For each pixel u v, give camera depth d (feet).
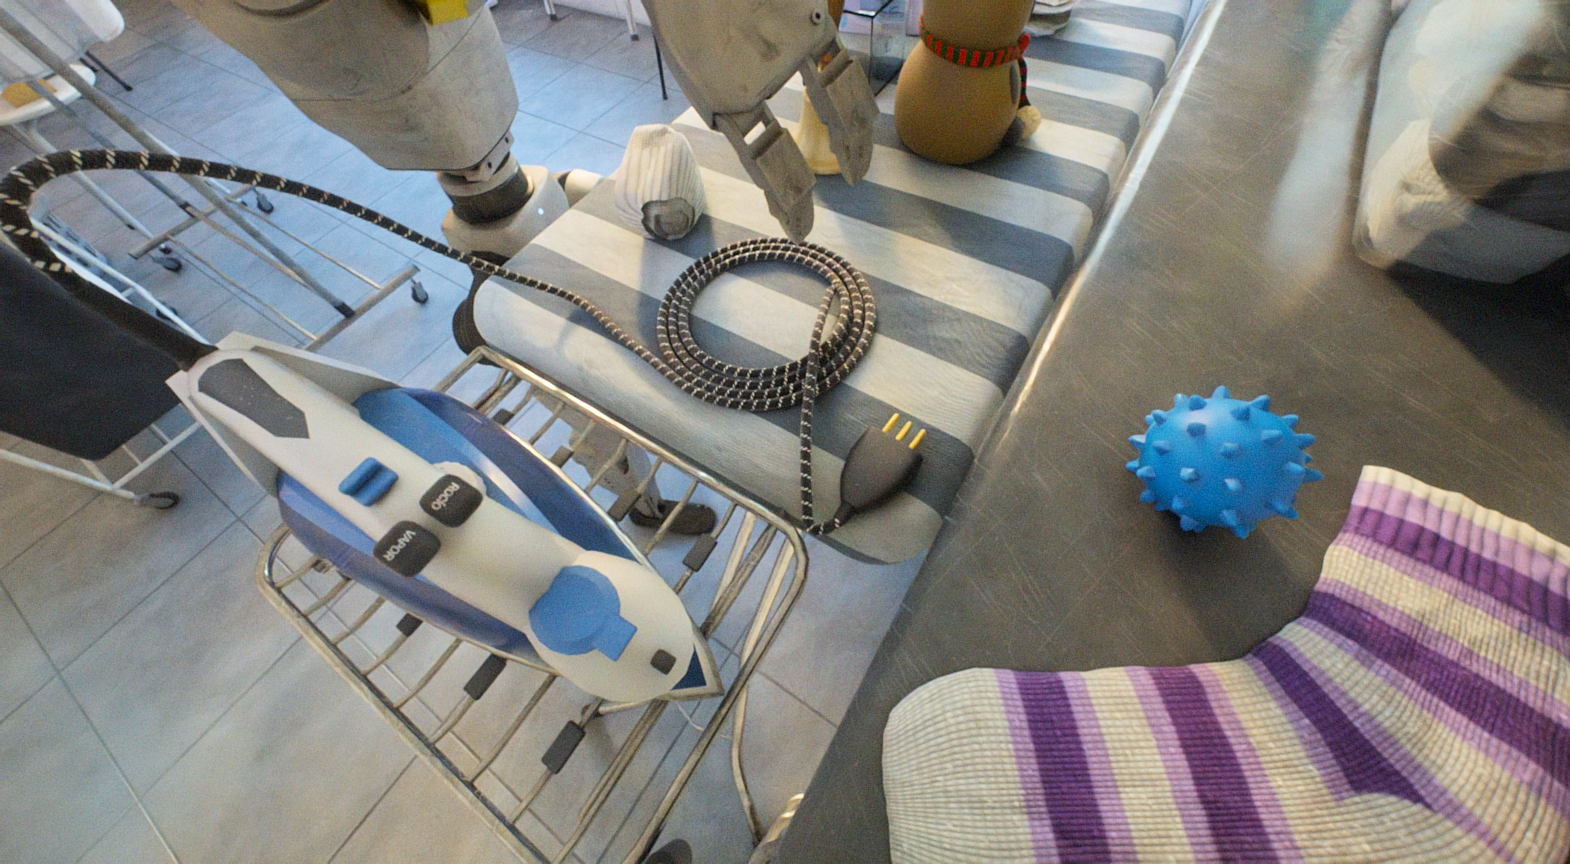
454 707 3.402
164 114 7.960
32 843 3.190
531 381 1.262
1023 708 0.641
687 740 3.208
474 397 4.704
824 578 3.649
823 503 1.022
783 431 1.101
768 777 3.080
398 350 5.071
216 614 3.845
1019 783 0.598
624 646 0.642
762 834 2.827
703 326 1.269
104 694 3.612
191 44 9.247
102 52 9.363
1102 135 1.537
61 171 0.600
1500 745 0.586
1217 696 0.632
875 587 3.592
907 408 1.107
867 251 1.359
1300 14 1.459
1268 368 0.887
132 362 3.859
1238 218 1.073
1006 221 1.378
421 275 5.613
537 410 4.577
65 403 3.669
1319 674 0.634
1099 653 0.686
